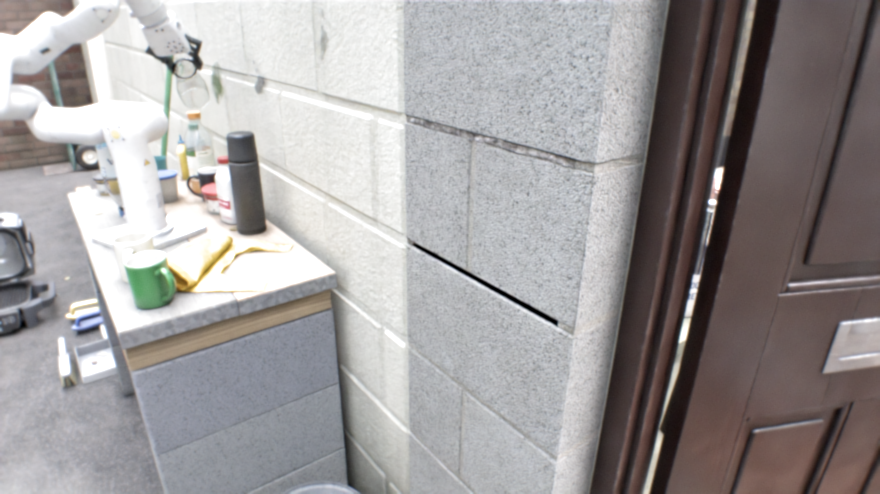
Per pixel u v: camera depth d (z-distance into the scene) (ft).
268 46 4.349
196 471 3.945
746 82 2.212
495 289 2.791
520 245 2.523
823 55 2.113
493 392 2.958
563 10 2.022
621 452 2.779
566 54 2.061
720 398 2.768
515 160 2.420
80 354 7.097
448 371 3.278
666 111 2.158
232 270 4.055
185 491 3.939
